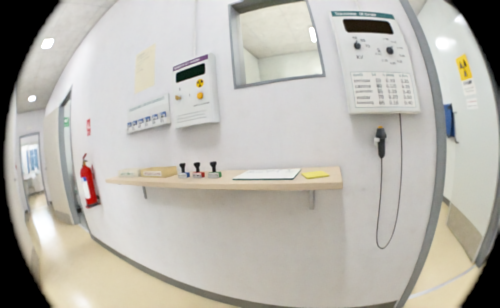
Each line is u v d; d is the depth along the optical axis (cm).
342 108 74.0
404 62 55.9
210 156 97.4
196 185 73.3
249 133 88.8
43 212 241.8
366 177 74.5
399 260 71.7
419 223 66.7
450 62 96.5
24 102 156.0
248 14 230.8
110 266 140.4
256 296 103.2
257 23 260.9
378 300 77.1
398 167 68.8
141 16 103.6
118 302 93.3
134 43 108.0
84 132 150.0
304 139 81.2
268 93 83.2
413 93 57.1
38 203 299.0
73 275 100.5
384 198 72.6
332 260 84.2
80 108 151.4
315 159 80.9
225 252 104.2
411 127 64.2
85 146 151.8
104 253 162.0
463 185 105.5
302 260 89.5
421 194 65.5
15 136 160.5
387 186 71.5
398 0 50.8
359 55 62.7
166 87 101.3
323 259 85.7
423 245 65.1
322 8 67.7
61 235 172.3
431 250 110.2
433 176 62.2
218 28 85.7
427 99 58.7
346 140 75.4
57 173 208.1
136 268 147.3
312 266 88.2
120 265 146.6
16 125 159.7
